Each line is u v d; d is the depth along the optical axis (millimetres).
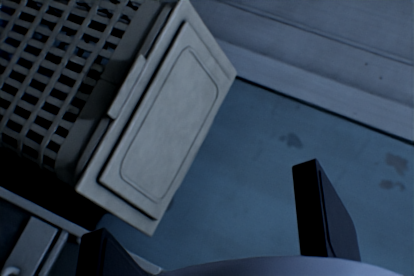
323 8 1809
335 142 1598
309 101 1629
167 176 1494
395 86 1686
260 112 1667
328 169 1584
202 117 1528
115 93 1320
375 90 1696
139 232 1659
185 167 1544
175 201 1658
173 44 1347
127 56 1337
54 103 1353
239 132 1666
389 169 1549
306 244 124
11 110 1376
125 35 1353
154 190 1470
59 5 1422
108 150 1308
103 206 1360
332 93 1620
